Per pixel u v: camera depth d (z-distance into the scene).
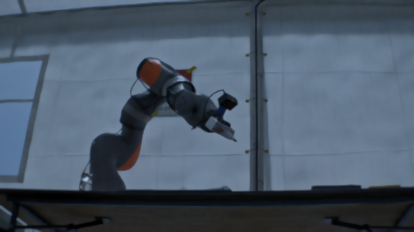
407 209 1.896
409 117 2.562
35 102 2.864
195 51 2.905
